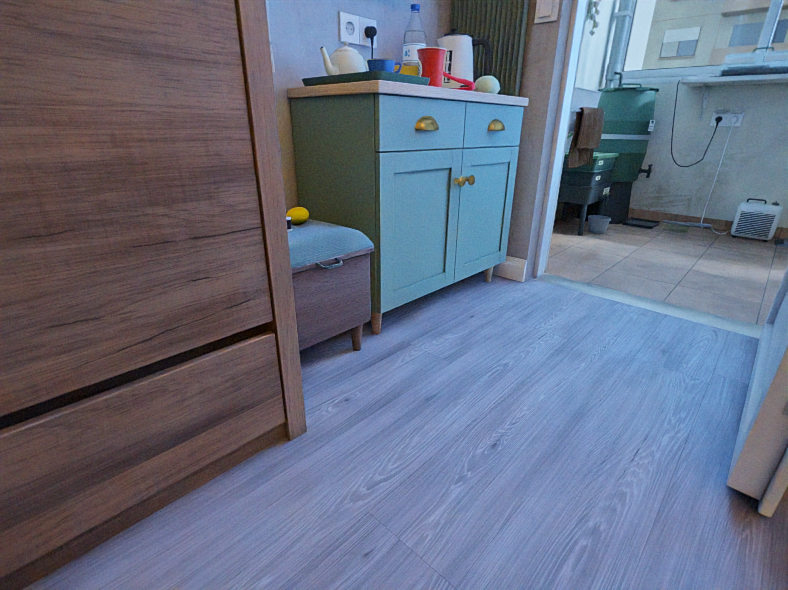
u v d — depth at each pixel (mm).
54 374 545
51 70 462
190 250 631
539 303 1621
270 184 695
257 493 769
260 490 775
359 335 1237
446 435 921
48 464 568
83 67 481
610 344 1319
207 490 773
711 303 1642
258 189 688
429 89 1141
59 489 587
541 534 698
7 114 446
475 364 1198
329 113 1172
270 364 803
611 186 2929
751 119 2609
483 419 972
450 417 978
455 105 1258
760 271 2026
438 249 1415
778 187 2612
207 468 782
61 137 484
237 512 730
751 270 2039
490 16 1599
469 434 924
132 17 502
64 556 633
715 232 2782
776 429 687
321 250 1020
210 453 758
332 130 1183
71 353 552
